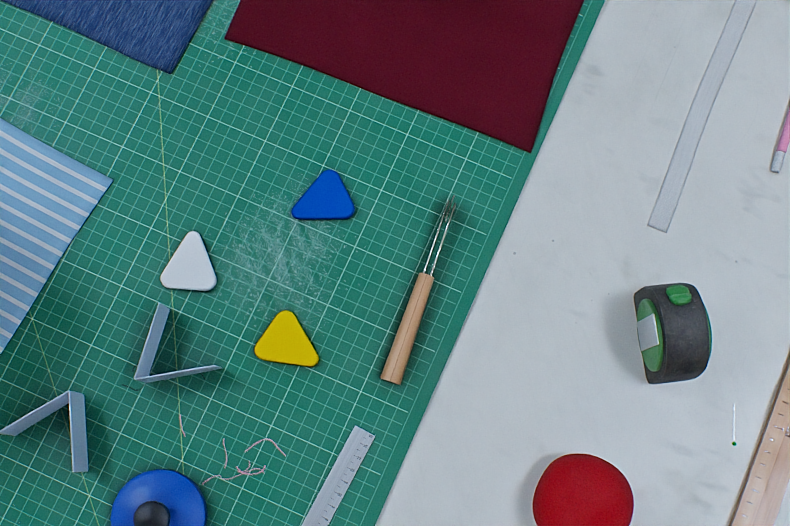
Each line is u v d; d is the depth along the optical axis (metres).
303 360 0.701
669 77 0.753
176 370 0.706
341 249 0.723
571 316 0.717
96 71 0.749
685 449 0.699
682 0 0.765
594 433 0.701
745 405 0.705
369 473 0.692
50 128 0.741
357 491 0.690
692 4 0.765
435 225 0.727
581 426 0.702
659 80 0.753
